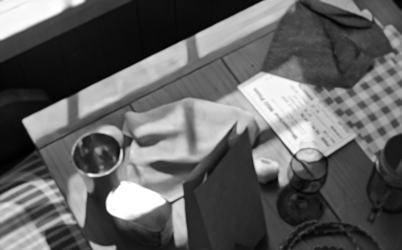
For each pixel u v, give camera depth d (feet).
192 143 4.604
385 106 4.718
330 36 4.945
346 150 4.606
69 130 4.710
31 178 5.375
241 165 3.707
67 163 4.604
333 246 4.304
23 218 5.205
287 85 4.817
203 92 4.816
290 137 4.640
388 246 4.318
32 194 5.298
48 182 5.384
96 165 4.525
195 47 4.977
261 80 4.838
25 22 4.919
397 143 4.075
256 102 4.762
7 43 4.923
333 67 4.797
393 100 4.737
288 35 4.997
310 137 4.637
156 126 4.614
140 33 5.904
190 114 4.653
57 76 5.774
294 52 4.911
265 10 5.104
